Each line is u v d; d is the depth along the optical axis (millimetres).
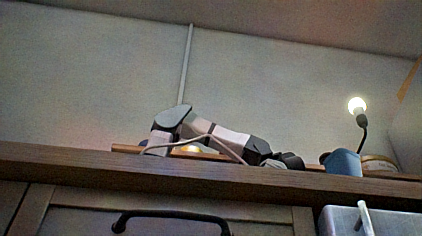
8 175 695
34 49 1952
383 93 2219
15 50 1921
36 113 1645
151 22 2333
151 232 680
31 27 2083
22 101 1681
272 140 1779
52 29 2103
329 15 2386
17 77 1784
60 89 1776
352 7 2366
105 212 692
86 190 708
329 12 2376
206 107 1864
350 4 2355
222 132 1227
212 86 1989
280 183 746
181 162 740
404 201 781
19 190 684
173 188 731
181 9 2320
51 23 2142
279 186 742
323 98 2083
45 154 698
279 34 2436
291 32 2433
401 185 799
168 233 684
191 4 2307
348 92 2165
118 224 654
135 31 2232
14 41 1971
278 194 753
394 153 1862
